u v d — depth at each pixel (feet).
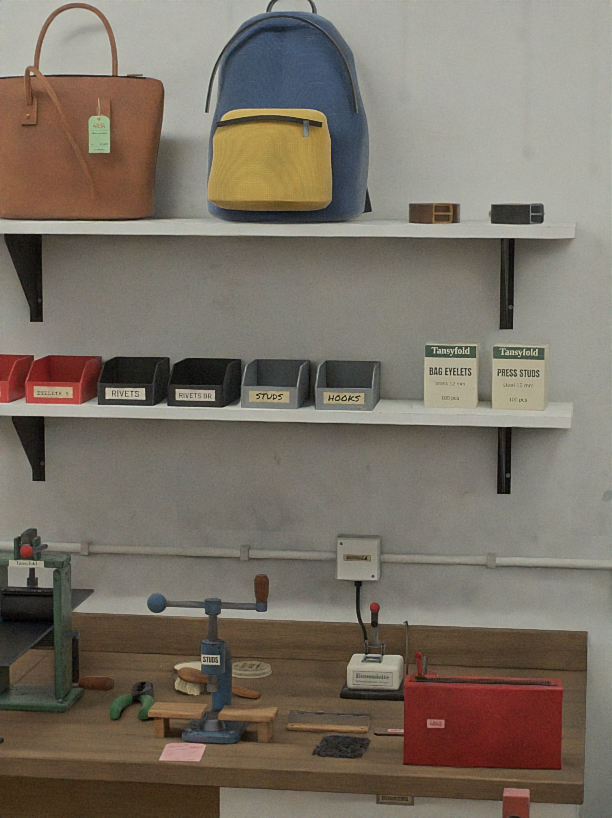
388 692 11.088
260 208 10.952
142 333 11.936
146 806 12.197
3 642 10.490
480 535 11.800
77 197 11.303
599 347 11.556
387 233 10.917
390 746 10.224
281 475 11.926
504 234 10.826
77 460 12.097
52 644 10.911
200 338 11.889
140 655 12.029
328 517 11.918
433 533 11.839
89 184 11.147
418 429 11.771
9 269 12.003
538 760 9.842
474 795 9.737
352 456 11.849
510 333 11.619
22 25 11.798
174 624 12.013
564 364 11.598
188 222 11.183
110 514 12.111
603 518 11.682
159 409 11.332
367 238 11.667
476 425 11.083
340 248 11.698
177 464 12.010
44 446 12.102
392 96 11.539
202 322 11.874
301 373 11.380
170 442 11.998
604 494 11.663
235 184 10.922
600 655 11.790
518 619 11.833
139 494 12.068
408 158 11.573
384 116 11.561
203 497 12.013
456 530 11.817
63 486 12.131
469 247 11.589
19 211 11.313
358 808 10.021
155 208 11.826
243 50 11.184
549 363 11.609
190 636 12.008
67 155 11.324
